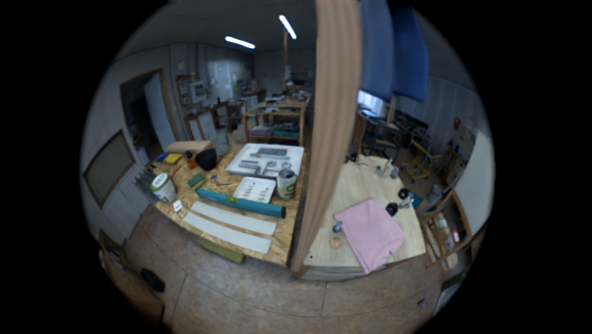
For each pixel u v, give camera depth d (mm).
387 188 437
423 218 1021
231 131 3063
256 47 2869
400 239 256
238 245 350
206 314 430
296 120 2906
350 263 249
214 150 664
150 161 2322
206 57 1775
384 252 239
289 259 955
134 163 1017
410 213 327
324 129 63
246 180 572
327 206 103
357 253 259
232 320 453
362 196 418
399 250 238
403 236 256
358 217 343
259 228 402
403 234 260
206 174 620
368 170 530
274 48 3212
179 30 530
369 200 385
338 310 537
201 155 656
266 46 2888
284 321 500
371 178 488
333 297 646
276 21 1222
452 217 778
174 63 1113
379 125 1319
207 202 478
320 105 56
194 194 509
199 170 649
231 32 1393
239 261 844
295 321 498
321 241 308
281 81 4381
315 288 733
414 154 2302
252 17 966
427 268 484
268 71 4162
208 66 1956
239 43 2199
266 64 3965
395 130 1280
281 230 398
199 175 566
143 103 2343
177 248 890
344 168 544
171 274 632
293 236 1131
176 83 1395
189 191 522
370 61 92
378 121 1519
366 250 259
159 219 1111
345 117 56
